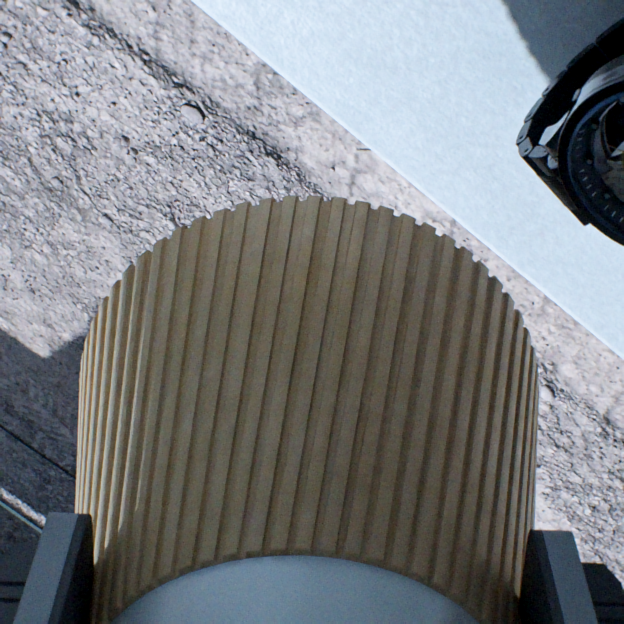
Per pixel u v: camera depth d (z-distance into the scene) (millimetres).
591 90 236
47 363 1970
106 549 233
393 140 336
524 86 308
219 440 235
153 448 241
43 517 2346
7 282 1858
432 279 275
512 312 292
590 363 1500
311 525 216
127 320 281
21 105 1574
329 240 272
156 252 287
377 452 232
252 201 1534
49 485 2249
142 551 225
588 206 253
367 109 332
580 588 211
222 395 243
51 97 1545
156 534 224
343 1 311
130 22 1409
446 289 274
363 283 265
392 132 334
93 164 1601
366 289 263
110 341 281
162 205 1604
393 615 207
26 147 1628
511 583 236
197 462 231
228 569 212
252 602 206
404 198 1432
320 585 208
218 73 1410
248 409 237
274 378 243
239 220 280
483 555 229
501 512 242
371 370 247
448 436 244
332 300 260
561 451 1633
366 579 211
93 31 1440
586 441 1600
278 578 209
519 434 267
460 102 319
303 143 1434
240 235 276
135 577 220
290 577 209
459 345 264
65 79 1513
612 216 255
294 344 248
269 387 242
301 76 333
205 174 1533
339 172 1443
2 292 1882
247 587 209
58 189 1663
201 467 230
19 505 2350
